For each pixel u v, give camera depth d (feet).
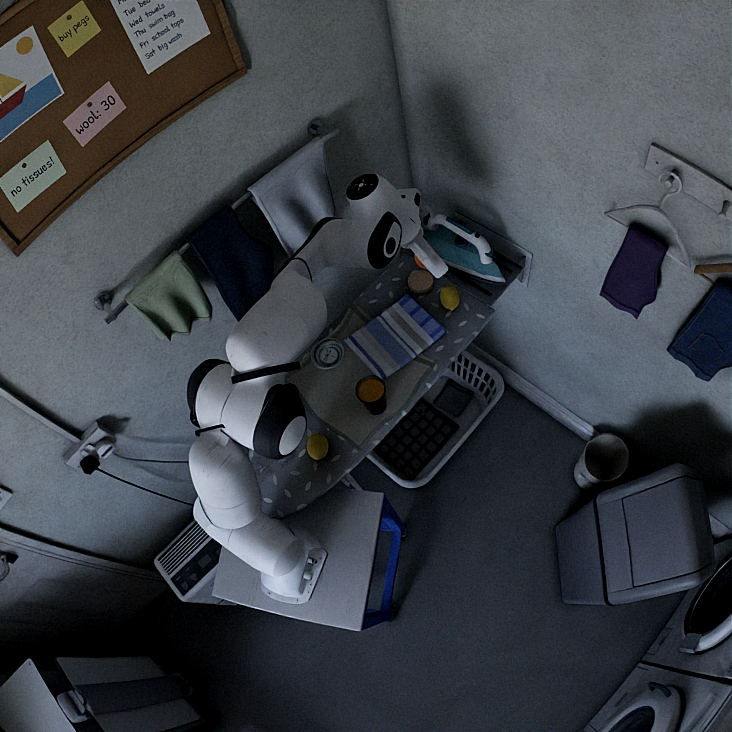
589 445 5.736
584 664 4.652
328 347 4.368
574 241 3.984
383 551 6.012
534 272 4.756
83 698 2.837
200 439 2.359
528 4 2.545
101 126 2.349
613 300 3.796
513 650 4.979
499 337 6.298
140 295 3.033
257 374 2.249
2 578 3.054
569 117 3.061
